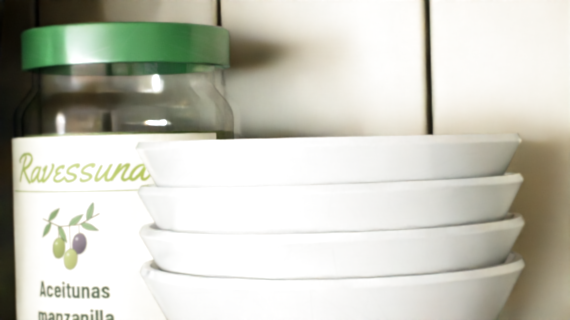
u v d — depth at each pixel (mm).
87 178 402
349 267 301
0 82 535
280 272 304
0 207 536
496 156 323
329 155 299
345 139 298
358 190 298
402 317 305
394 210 302
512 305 450
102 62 405
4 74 534
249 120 489
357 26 471
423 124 462
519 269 331
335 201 299
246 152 303
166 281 321
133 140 401
